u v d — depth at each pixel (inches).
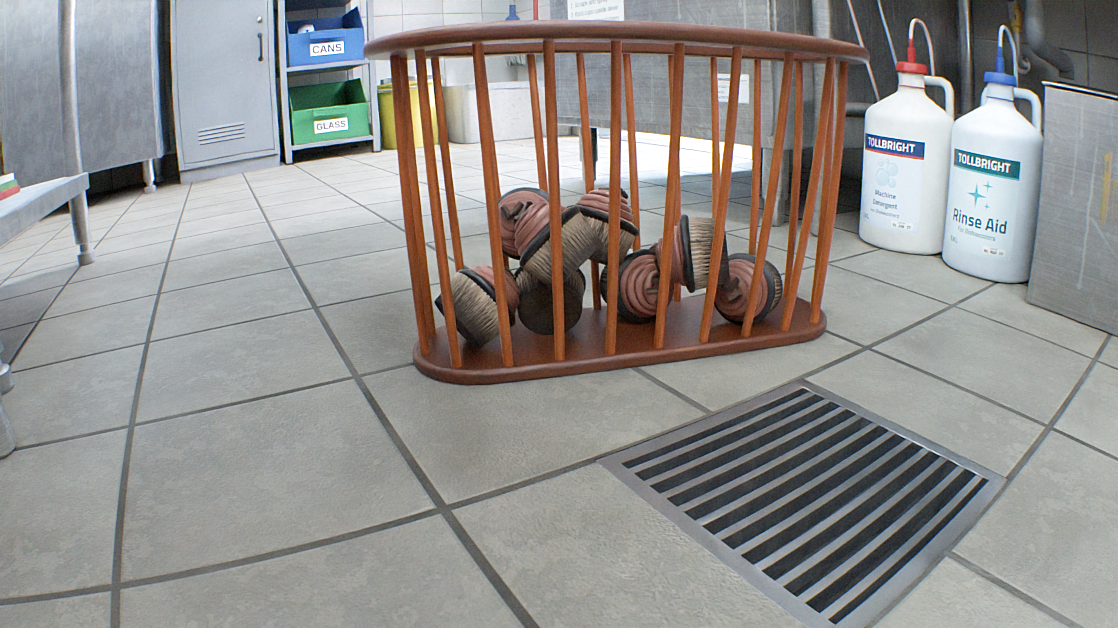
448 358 20.22
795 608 9.98
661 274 19.25
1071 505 10.65
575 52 21.68
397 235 39.02
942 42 42.17
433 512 13.46
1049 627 7.60
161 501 13.17
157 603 9.87
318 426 17.05
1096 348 18.49
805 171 63.74
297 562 11.64
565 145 89.14
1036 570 9.14
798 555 11.77
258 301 27.79
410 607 10.62
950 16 42.23
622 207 20.80
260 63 80.32
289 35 81.69
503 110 98.35
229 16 75.73
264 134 83.82
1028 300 23.75
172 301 28.33
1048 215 21.95
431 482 14.57
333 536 12.53
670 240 18.66
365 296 27.89
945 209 31.04
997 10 39.50
